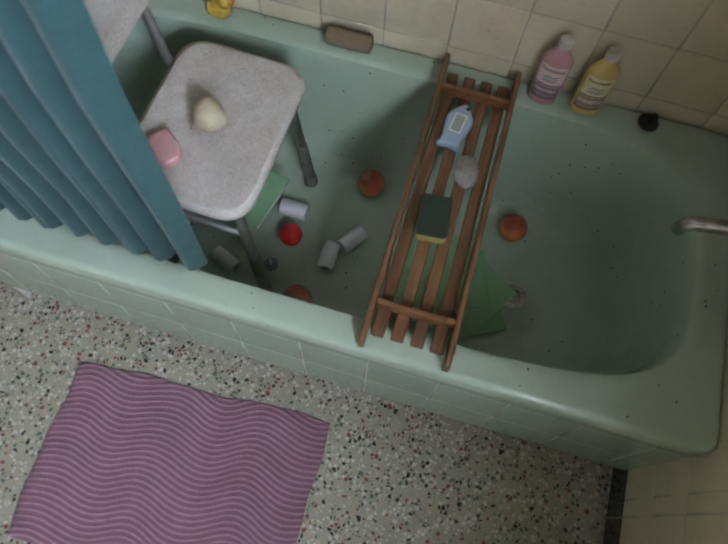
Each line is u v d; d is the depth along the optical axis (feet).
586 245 5.709
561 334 5.489
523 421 4.691
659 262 4.868
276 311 4.153
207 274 4.246
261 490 5.328
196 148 4.354
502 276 5.723
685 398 4.043
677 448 4.005
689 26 4.093
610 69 4.399
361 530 5.254
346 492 5.361
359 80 5.129
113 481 5.308
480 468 5.479
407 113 5.314
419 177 4.535
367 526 5.267
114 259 4.244
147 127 4.402
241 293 4.190
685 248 4.582
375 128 5.595
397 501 5.350
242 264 5.659
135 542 5.138
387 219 5.889
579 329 5.450
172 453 5.412
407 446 5.524
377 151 5.841
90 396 5.561
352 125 5.647
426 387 4.603
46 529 5.146
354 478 5.406
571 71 4.726
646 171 4.886
